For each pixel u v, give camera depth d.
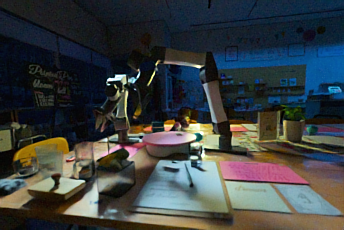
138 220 0.361
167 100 5.898
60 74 2.342
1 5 2.669
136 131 1.394
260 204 0.400
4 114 2.445
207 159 0.710
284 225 0.336
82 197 0.453
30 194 0.450
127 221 0.361
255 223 0.343
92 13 4.972
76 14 4.441
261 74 6.171
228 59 6.351
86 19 4.826
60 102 2.260
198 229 0.333
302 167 0.605
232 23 5.895
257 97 6.292
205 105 6.629
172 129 1.250
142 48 5.704
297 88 6.017
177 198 0.427
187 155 0.767
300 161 0.661
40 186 0.457
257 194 0.442
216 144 0.902
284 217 0.358
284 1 4.616
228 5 4.740
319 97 4.029
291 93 6.071
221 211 0.373
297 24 5.825
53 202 0.434
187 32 6.507
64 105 2.311
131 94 0.710
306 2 4.695
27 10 3.067
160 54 0.686
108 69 5.965
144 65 0.694
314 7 4.973
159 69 5.688
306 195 0.432
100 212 0.390
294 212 0.372
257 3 4.678
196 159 0.609
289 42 5.935
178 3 4.574
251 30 6.103
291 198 0.421
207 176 0.543
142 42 5.671
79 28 4.547
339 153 0.734
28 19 3.084
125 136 1.016
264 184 0.491
